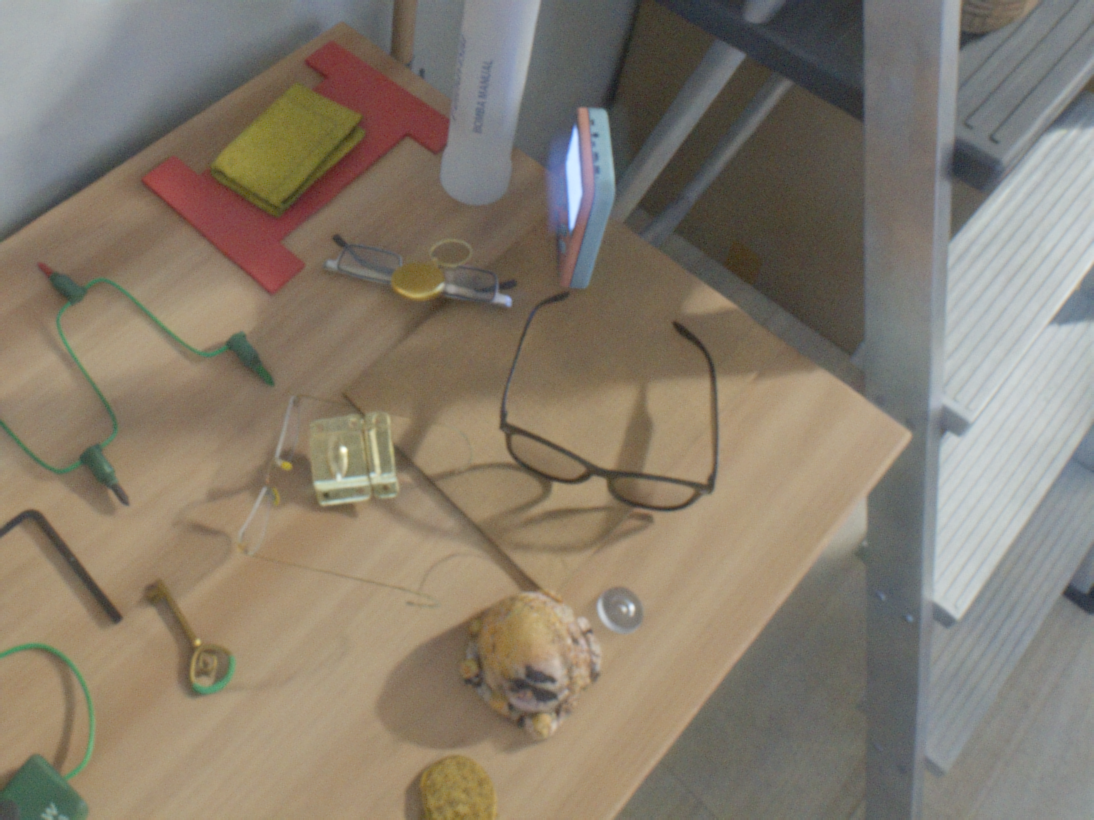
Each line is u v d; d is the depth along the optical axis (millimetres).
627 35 1639
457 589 681
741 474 726
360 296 825
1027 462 1011
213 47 971
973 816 1194
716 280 1664
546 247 846
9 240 868
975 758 1232
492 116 810
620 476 682
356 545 700
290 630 667
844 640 1319
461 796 601
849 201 1438
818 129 1419
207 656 658
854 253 1475
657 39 1552
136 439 752
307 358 791
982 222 929
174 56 940
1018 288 885
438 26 1230
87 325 814
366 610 674
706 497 716
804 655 1309
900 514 880
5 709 642
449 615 671
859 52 761
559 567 684
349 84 966
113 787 614
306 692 644
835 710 1269
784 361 781
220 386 778
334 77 972
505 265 835
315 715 635
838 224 1471
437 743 624
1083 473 1227
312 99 930
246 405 767
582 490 716
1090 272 1116
